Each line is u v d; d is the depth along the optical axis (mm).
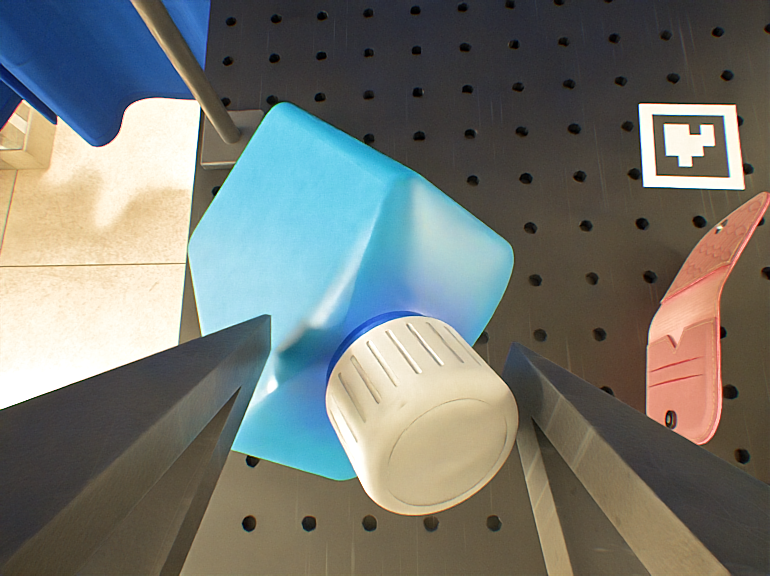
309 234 134
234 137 523
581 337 468
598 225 494
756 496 66
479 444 100
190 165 1494
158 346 1359
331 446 129
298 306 121
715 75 527
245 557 439
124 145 1527
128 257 1432
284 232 147
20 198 1503
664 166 505
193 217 525
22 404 66
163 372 80
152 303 1392
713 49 535
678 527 60
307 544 438
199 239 217
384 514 440
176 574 85
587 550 86
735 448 435
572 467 86
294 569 434
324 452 130
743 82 523
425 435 93
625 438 78
